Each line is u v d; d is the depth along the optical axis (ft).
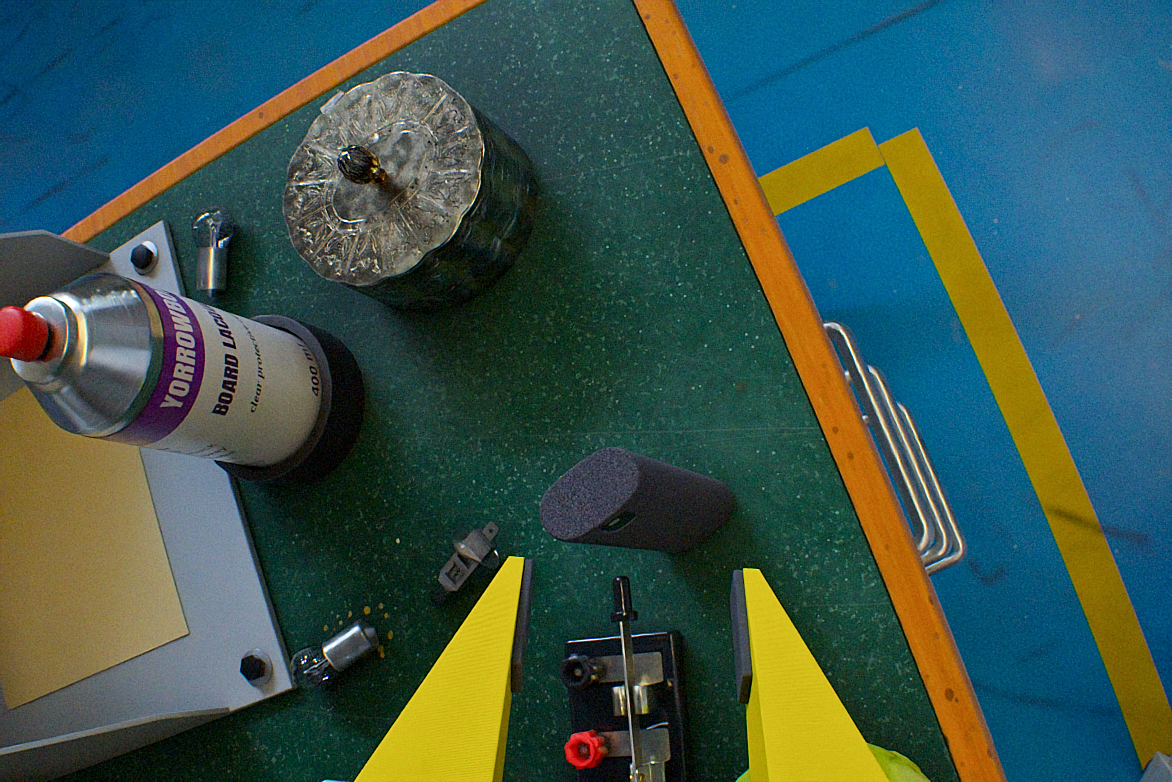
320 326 1.993
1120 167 4.017
